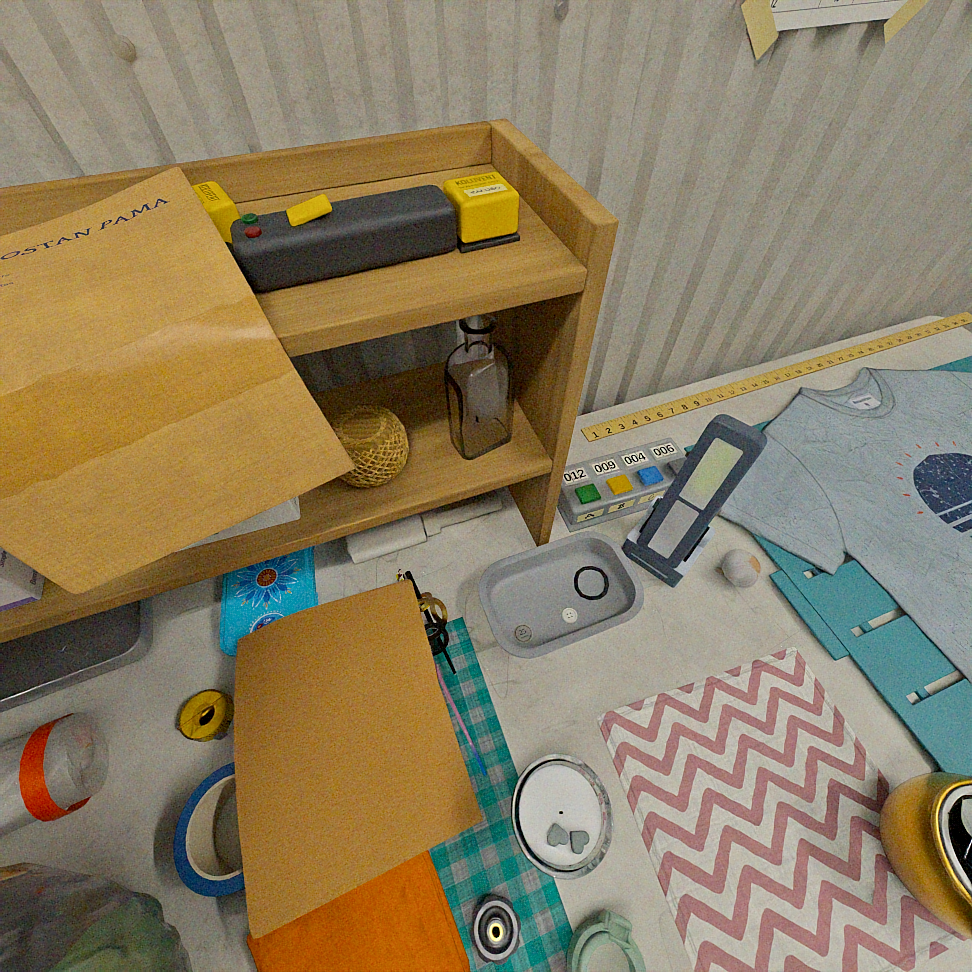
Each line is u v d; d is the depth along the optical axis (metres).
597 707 0.545
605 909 0.430
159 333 0.264
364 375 0.627
